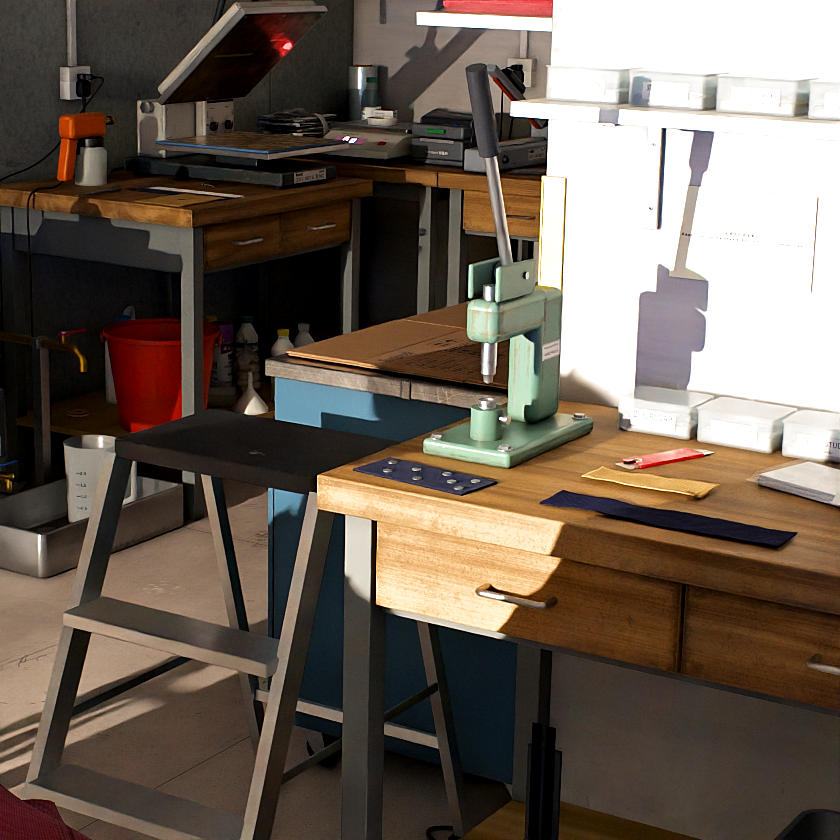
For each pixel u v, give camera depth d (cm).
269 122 590.1
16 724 363.5
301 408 328.7
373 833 251.8
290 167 521.8
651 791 291.8
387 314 657.4
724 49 262.9
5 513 471.0
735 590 213.3
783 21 257.8
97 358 555.3
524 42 608.5
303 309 641.2
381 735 249.8
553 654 296.2
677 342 275.1
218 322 547.9
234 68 525.1
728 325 270.5
